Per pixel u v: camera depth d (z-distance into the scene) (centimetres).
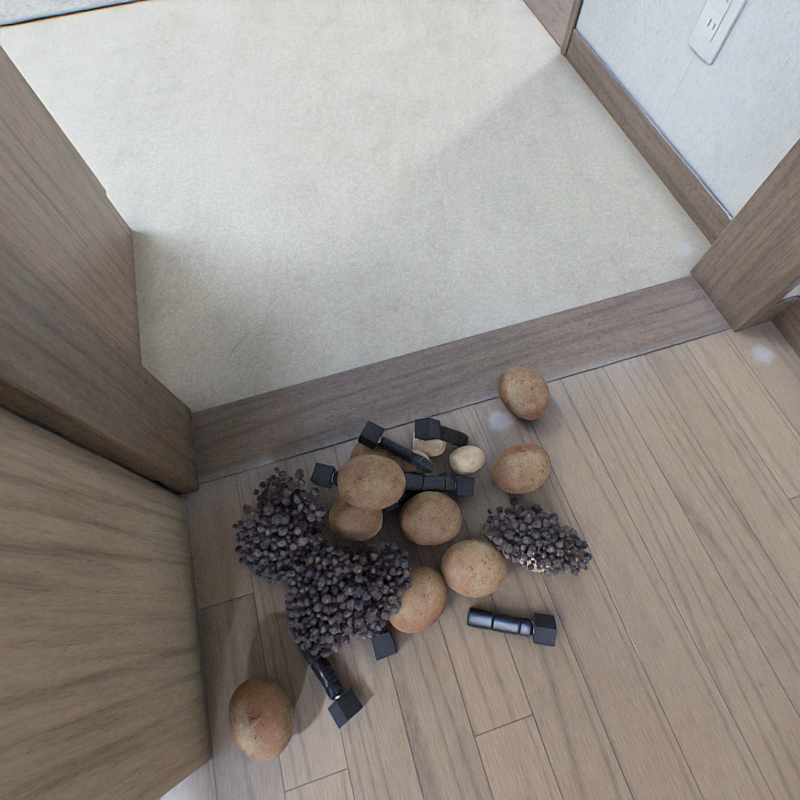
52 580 36.5
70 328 44.7
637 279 80.0
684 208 86.3
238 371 73.9
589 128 97.0
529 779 51.0
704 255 76.3
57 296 44.0
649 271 80.7
